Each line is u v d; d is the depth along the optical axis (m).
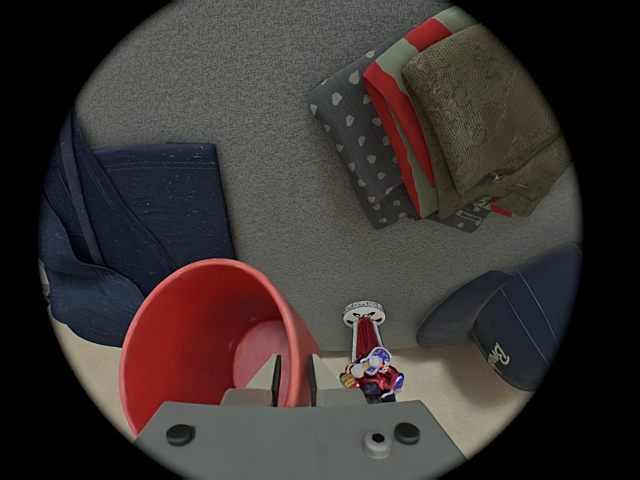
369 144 0.161
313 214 0.213
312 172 0.188
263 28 0.129
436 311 0.274
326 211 0.211
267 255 0.250
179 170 0.184
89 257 0.260
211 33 0.131
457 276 0.254
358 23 0.125
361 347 0.252
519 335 0.206
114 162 0.183
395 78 0.125
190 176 0.187
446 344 0.310
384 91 0.128
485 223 0.208
